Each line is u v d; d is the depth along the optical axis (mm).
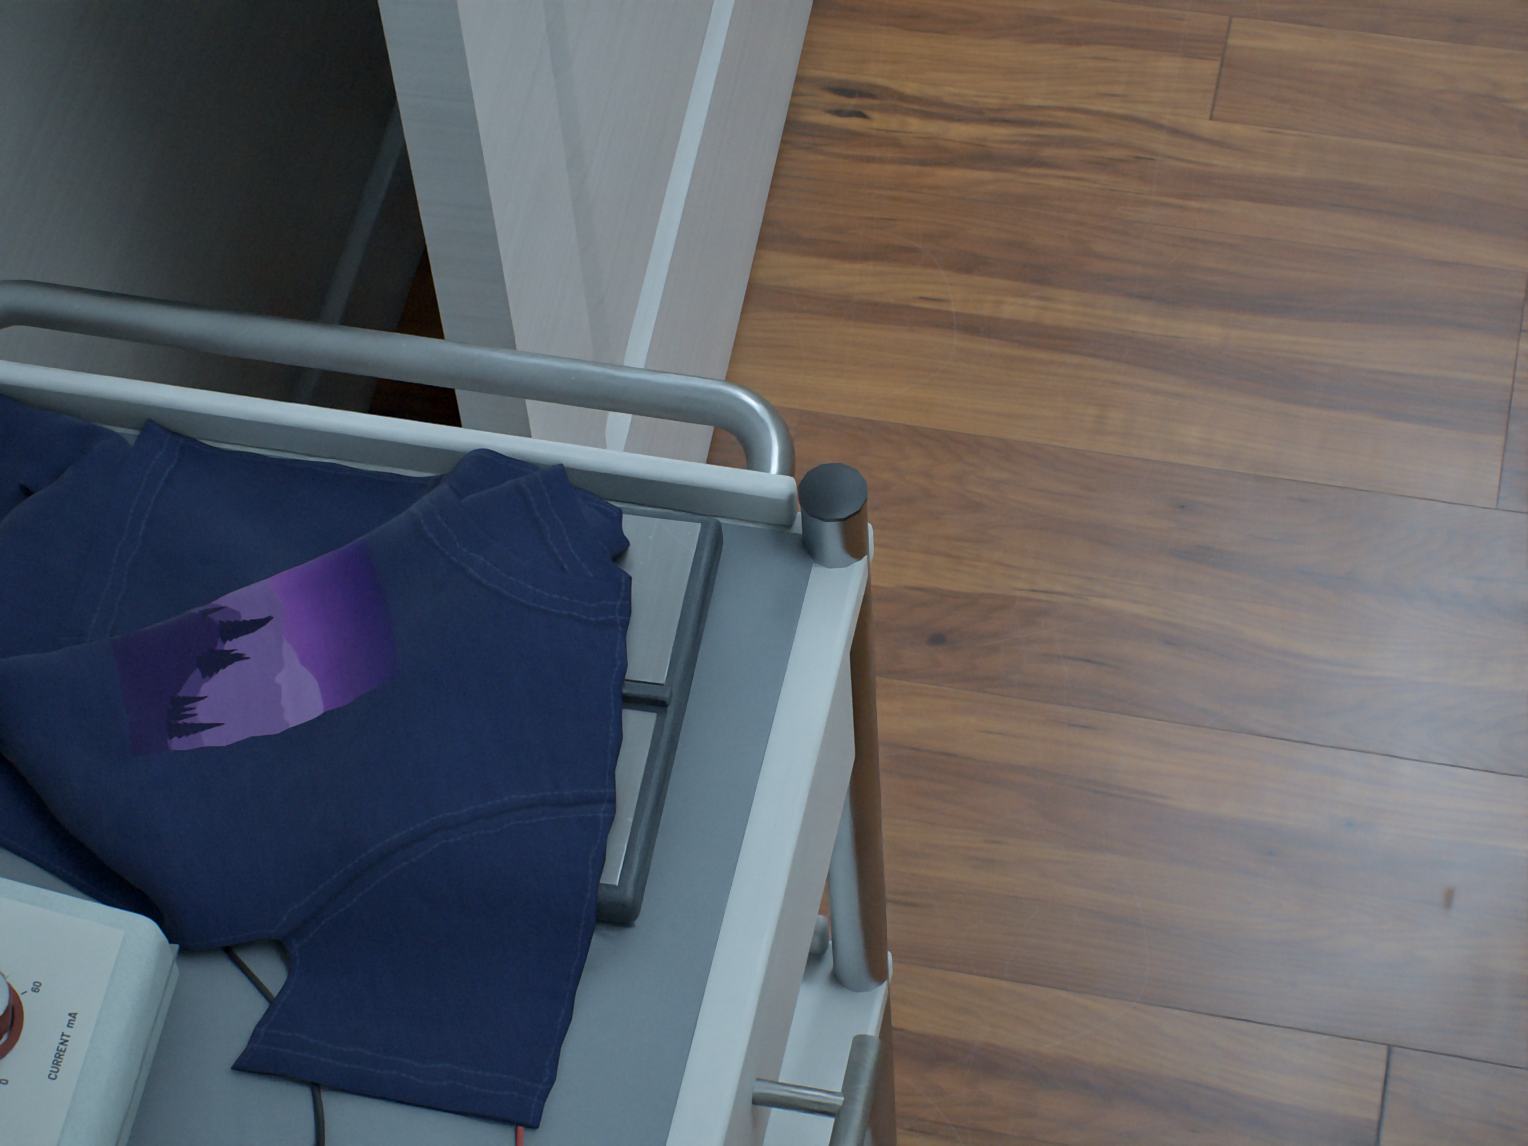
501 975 1266
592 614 1318
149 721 1310
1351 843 2204
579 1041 1258
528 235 1773
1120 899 2191
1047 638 2297
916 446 2385
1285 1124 2104
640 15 1995
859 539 1355
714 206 2288
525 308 1786
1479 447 2362
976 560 2332
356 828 1272
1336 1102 2110
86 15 1862
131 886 1298
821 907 2198
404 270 2455
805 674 1339
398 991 1268
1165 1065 2128
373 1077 1252
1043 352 2422
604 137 1938
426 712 1292
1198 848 2207
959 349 2427
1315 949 2166
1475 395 2385
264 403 1393
